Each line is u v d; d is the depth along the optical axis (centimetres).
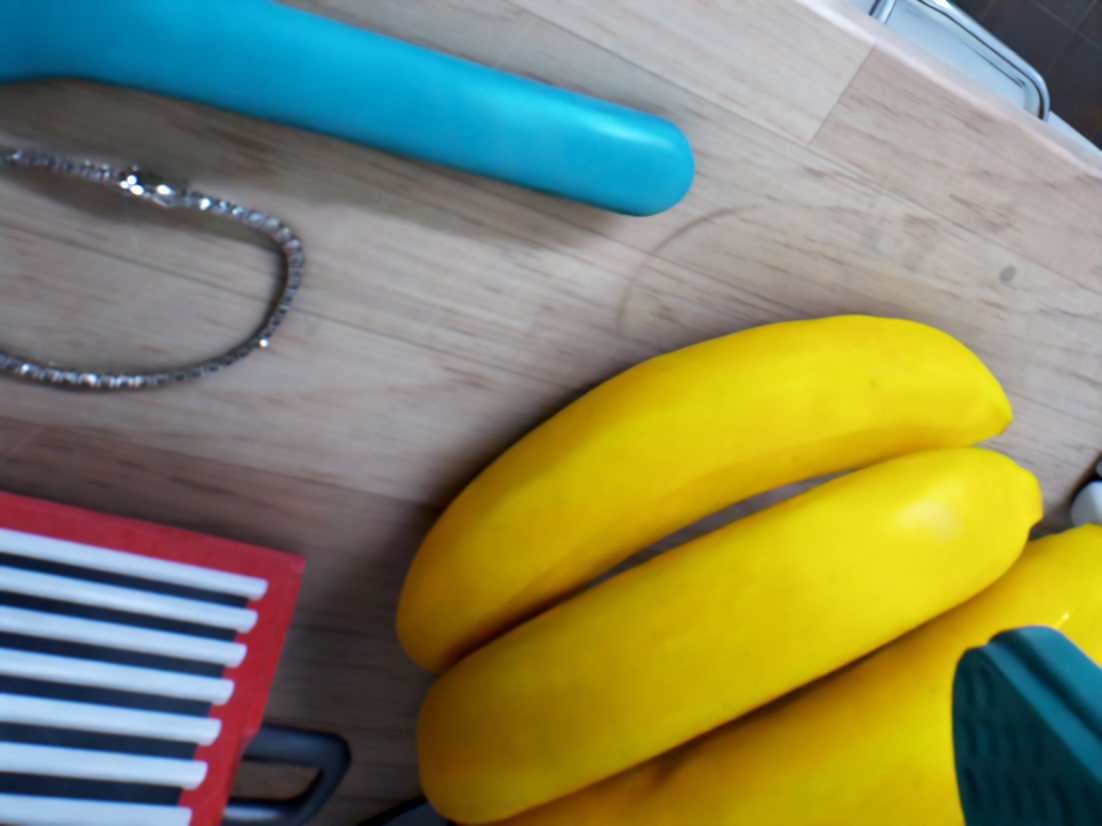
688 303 21.7
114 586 16.8
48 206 16.2
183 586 17.5
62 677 15.1
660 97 19.7
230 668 16.9
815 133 21.4
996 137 23.4
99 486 18.2
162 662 16.2
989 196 23.9
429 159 16.9
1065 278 26.0
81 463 17.9
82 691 15.2
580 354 21.1
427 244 18.9
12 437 17.3
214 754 15.6
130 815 14.1
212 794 15.1
